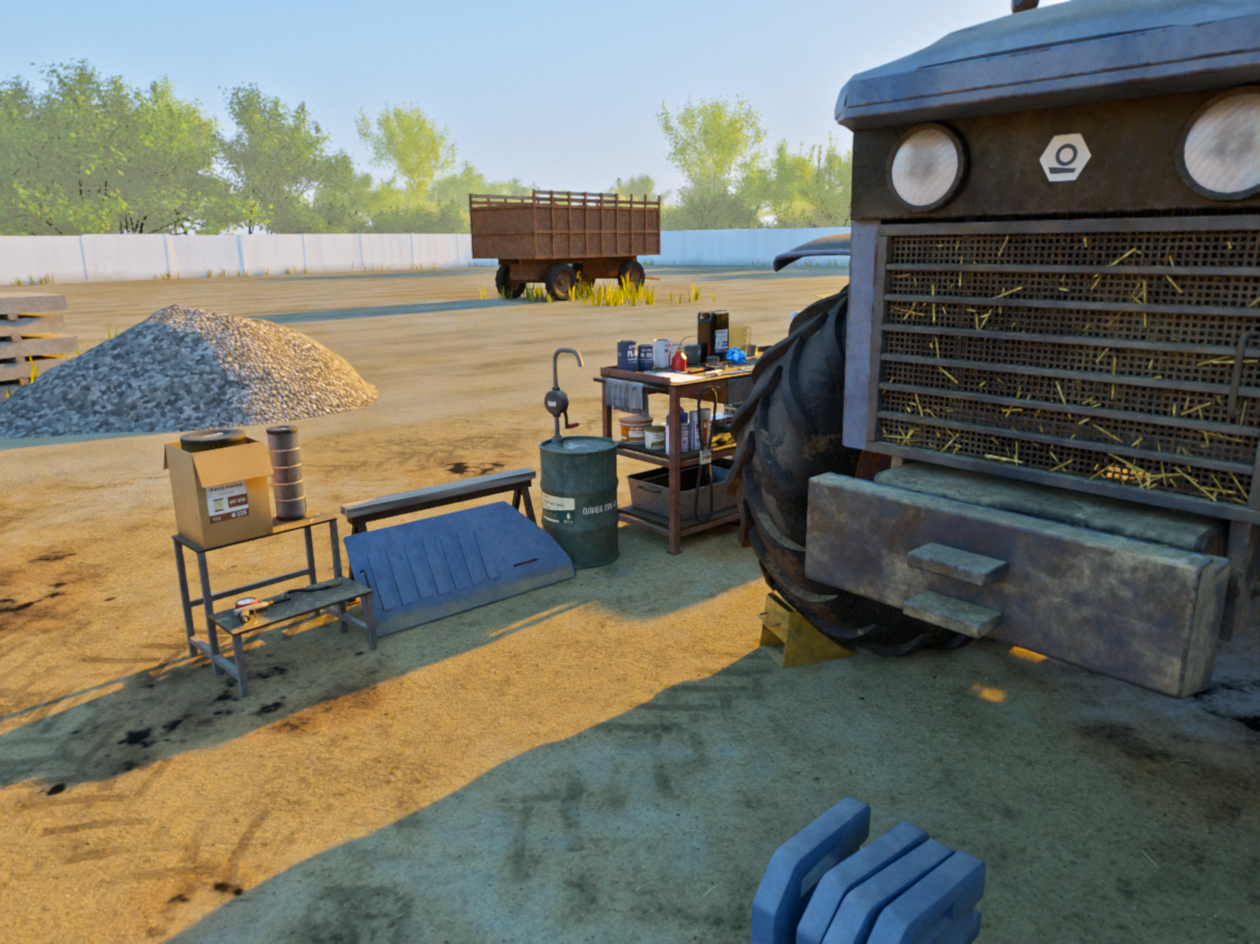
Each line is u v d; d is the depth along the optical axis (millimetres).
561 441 4483
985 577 1412
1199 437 1429
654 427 4690
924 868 1773
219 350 8321
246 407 8088
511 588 4042
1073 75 1306
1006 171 1556
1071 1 1449
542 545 4205
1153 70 1231
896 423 1841
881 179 1738
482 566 3992
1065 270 1519
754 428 3135
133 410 7877
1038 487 1687
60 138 45888
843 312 3103
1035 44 1345
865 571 1678
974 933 1839
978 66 1406
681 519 4680
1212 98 1298
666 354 4851
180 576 3409
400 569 3762
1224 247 1623
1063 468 1590
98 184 46861
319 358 9032
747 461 3208
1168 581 1282
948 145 1607
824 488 1715
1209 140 1305
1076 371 1550
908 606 1526
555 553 4233
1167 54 1213
